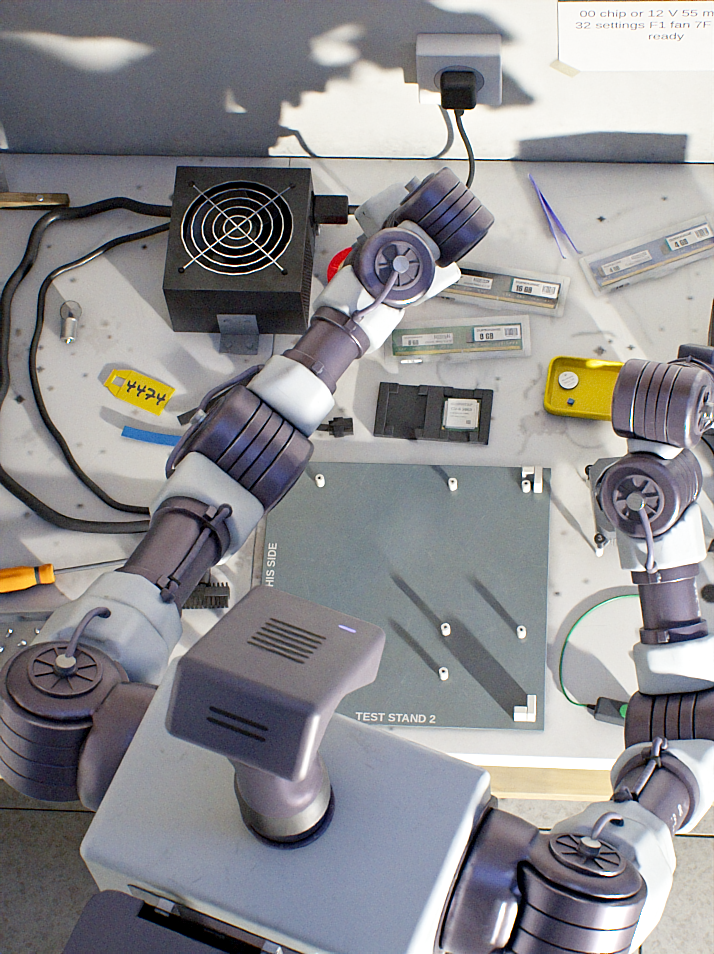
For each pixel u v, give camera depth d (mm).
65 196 2479
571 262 2417
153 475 2334
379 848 1657
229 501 1978
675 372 1965
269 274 2333
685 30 2265
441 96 2306
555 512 2287
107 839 1672
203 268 2341
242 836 1667
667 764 1906
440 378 2364
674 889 2873
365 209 2231
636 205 2445
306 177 2383
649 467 1965
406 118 2428
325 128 2453
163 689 1724
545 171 2471
